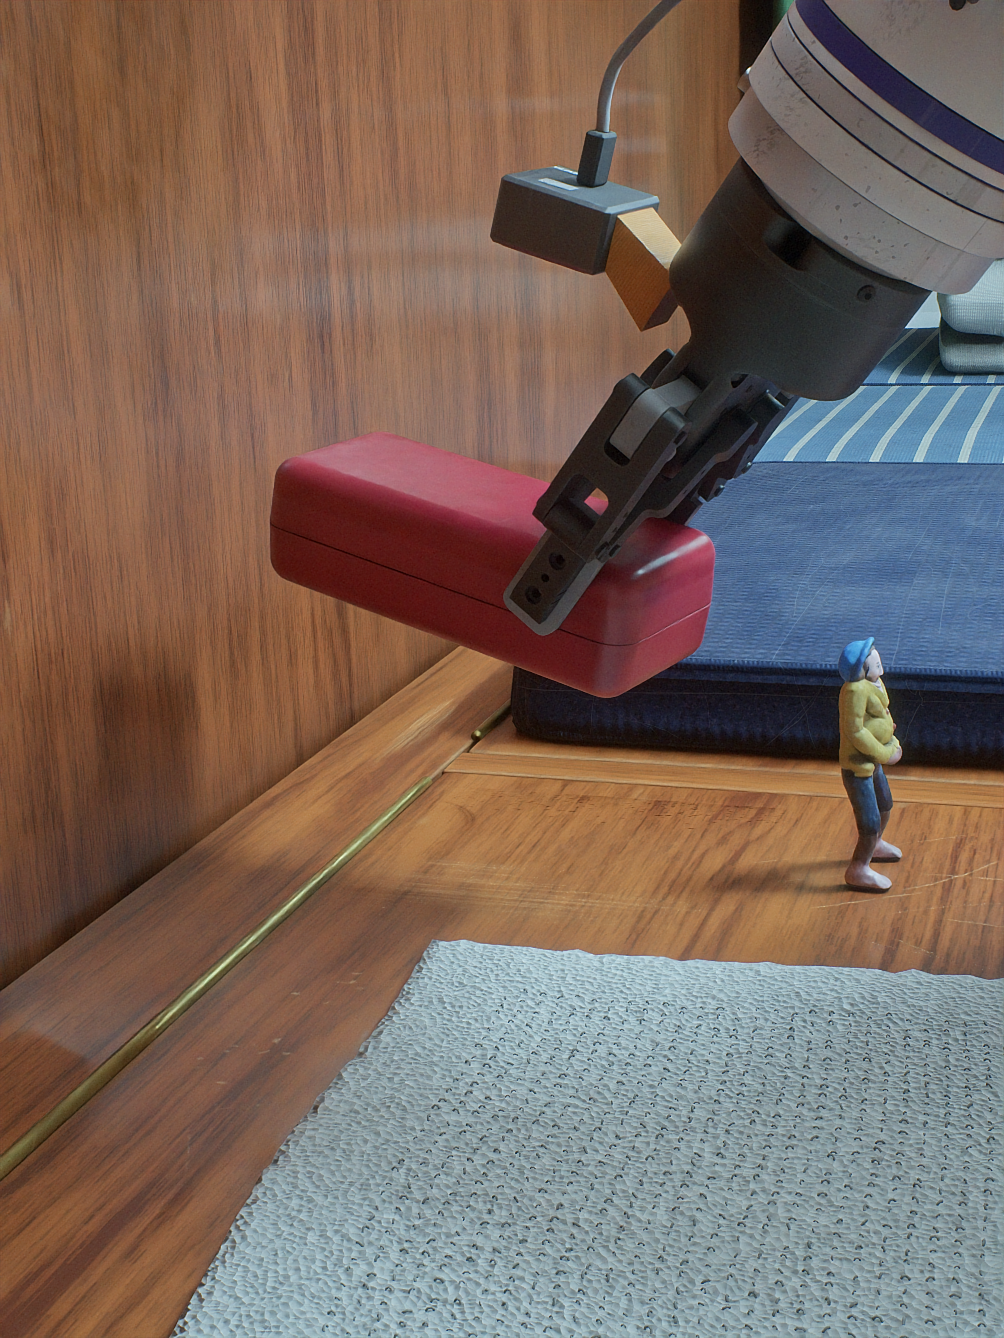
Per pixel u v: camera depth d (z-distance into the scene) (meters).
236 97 0.817
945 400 1.766
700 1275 0.471
